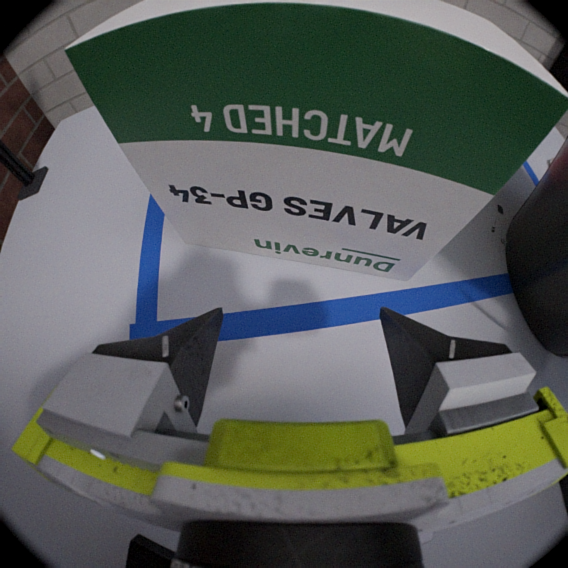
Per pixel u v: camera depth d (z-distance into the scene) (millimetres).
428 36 58
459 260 266
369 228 185
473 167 108
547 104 59
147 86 96
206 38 73
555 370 217
